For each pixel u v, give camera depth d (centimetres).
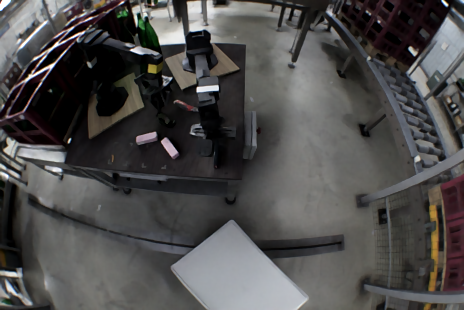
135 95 77.9
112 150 66.3
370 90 202.5
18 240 66.8
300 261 111.4
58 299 60.7
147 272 97.8
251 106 163.5
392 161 155.5
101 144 66.9
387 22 107.7
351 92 192.2
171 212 118.6
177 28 225.2
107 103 69.0
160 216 116.4
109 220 108.9
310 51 221.4
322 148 151.8
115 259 97.2
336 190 136.3
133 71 87.9
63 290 68.8
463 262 32.2
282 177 137.2
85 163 62.1
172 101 79.4
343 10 181.1
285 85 180.9
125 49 43.7
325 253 114.4
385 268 107.6
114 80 84.3
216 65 90.4
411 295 50.7
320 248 116.0
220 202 125.2
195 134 54.2
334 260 112.1
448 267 45.4
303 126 159.7
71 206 106.3
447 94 222.3
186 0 116.5
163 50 97.7
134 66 90.0
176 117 75.7
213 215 120.9
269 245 115.3
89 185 117.2
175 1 114.7
